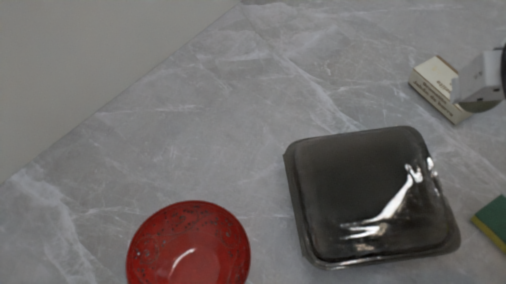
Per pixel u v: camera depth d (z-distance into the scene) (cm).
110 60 87.7
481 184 80.9
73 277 75.5
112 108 92.7
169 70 97.3
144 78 96.4
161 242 74.9
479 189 80.5
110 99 93.5
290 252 76.1
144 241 73.2
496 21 100.4
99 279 75.2
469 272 73.3
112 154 87.2
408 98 91.0
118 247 77.8
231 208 80.5
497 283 72.3
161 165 85.5
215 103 92.3
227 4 104.2
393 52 97.2
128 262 70.2
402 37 99.3
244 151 86.3
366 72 94.8
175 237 75.9
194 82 95.3
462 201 79.5
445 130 86.9
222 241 75.0
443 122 87.8
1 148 80.7
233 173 84.0
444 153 84.4
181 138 88.4
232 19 104.2
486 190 80.3
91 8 78.3
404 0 104.9
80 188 83.8
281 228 78.2
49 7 72.5
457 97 56.2
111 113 92.1
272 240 77.2
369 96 91.6
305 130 88.1
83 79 85.5
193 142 87.8
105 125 90.7
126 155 86.9
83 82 85.9
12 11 68.5
